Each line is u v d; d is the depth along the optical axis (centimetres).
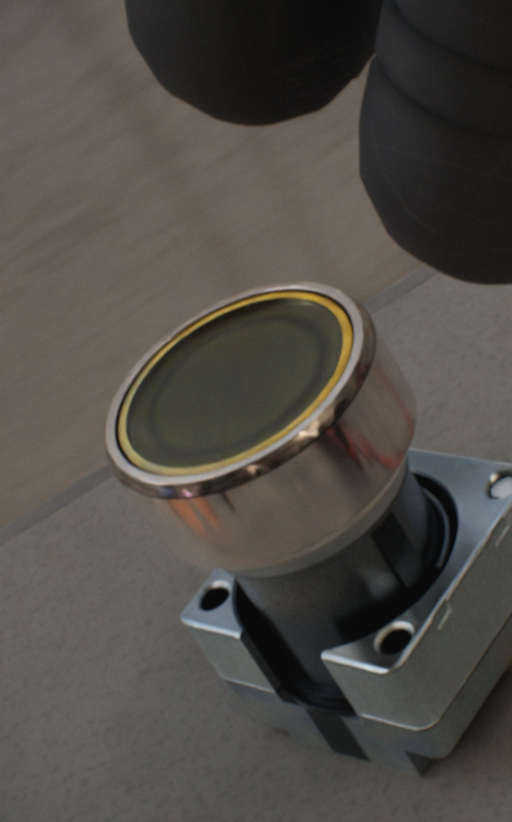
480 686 23.2
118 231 48.2
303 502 21.7
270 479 21.4
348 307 22.5
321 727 24.2
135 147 47.5
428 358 28.6
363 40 15.7
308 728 24.4
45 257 48.0
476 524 23.3
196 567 27.7
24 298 48.3
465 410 27.6
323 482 21.6
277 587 22.9
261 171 48.6
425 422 27.7
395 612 23.1
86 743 26.3
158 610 27.4
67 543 29.2
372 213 49.8
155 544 28.4
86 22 45.9
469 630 23.0
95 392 49.8
